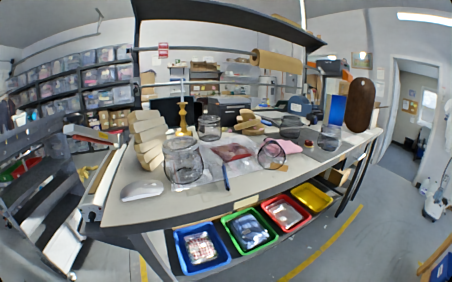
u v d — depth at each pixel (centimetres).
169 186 35.6
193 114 80.8
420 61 80.9
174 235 81.6
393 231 72.5
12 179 46.2
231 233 90.3
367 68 180.3
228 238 86.7
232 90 394.8
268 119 92.9
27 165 72.7
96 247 76.5
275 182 37.6
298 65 100.7
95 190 30.1
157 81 327.2
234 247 79.9
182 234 87.1
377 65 161.0
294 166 45.0
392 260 47.5
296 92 363.3
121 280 58.9
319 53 269.6
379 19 119.9
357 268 59.0
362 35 166.1
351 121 84.8
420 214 68.1
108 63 210.9
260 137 71.0
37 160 78.4
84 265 56.7
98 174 36.9
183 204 30.0
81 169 172.7
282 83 398.4
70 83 185.3
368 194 134.0
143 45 281.8
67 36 177.8
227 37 357.0
